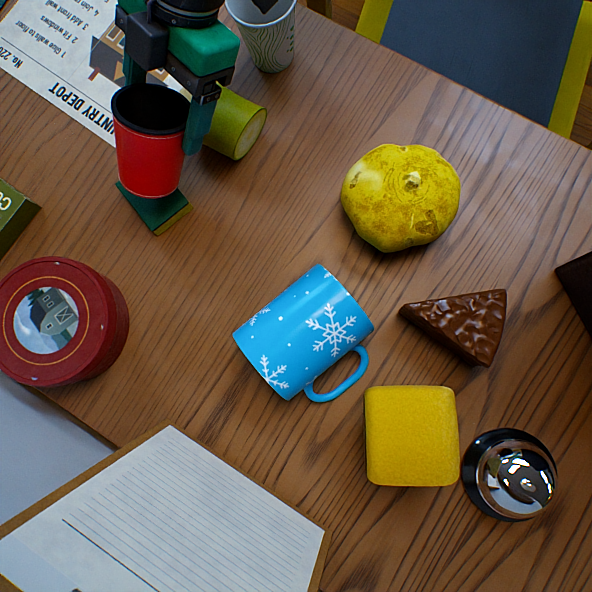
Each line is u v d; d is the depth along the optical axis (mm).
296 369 522
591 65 1405
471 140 627
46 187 672
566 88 1249
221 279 632
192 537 447
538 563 553
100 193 664
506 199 613
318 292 524
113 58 689
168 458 536
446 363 592
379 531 573
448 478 490
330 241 626
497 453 532
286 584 455
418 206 542
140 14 436
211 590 403
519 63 1164
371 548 571
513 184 615
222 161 654
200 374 617
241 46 675
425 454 488
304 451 593
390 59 653
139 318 635
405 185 543
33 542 358
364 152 638
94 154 672
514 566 555
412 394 504
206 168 655
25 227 664
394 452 491
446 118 634
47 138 682
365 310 610
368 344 604
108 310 576
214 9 428
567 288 580
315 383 603
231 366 615
